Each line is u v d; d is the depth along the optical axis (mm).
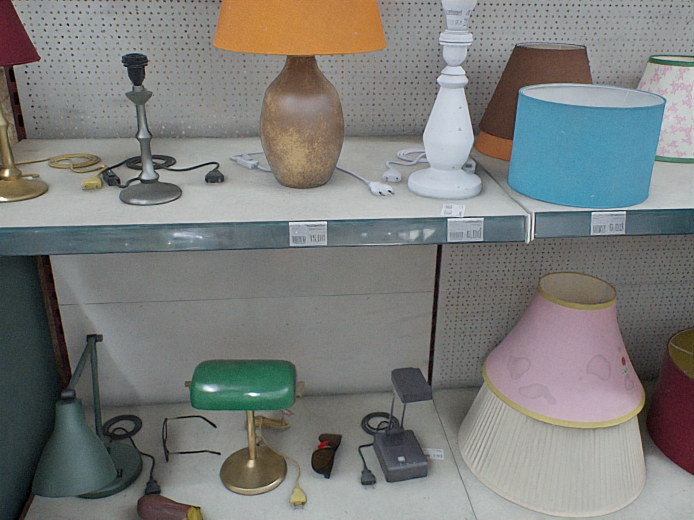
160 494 1506
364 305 1766
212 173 1223
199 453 1635
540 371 1449
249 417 1503
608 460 1456
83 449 1274
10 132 1572
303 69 1119
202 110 1598
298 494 1493
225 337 1761
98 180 1174
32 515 1443
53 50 1425
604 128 1048
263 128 1151
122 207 1086
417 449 1592
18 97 1505
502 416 1523
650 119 1061
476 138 1559
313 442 1680
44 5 1387
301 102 1106
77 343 1722
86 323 1701
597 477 1453
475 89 1557
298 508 1472
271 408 1366
